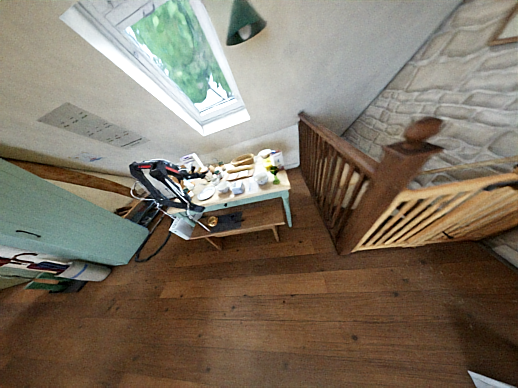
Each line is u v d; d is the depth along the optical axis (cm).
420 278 90.0
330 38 87.7
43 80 80.2
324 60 101.5
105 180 214.2
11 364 133.0
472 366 63.5
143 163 102.2
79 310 155.4
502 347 64.6
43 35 63.2
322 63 103.6
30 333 152.8
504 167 78.7
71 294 178.1
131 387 94.2
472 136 88.7
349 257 111.6
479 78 81.2
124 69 83.7
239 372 84.1
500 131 77.6
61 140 129.6
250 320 101.2
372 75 124.6
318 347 81.8
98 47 71.9
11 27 59.2
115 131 131.4
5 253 131.3
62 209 140.7
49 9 56.5
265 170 120.7
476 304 75.8
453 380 62.5
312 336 85.8
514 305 71.9
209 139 177.7
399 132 137.8
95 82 86.5
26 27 60.0
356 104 164.2
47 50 68.2
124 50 84.0
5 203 112.5
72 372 111.9
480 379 58.8
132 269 177.4
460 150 95.7
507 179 47.7
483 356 64.4
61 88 86.2
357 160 64.4
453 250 95.2
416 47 105.5
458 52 87.4
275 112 149.7
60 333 141.4
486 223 74.5
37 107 94.9
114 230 179.2
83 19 67.8
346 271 105.2
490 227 78.3
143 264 178.0
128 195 242.1
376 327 80.6
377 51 102.6
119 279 171.5
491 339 66.9
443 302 79.8
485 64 78.1
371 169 56.6
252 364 84.9
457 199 58.2
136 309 135.1
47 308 172.9
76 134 125.8
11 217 113.8
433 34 97.5
